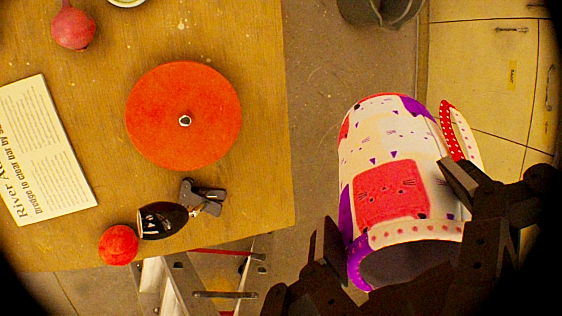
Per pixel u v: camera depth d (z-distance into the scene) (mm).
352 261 136
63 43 402
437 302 68
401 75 1542
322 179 1557
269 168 616
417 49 1524
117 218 548
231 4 514
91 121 493
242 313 745
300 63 1360
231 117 474
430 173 141
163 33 494
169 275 822
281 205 648
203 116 459
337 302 86
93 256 551
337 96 1459
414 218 122
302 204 1559
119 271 1354
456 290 60
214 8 508
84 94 479
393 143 170
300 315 112
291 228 1579
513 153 986
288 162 626
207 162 482
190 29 505
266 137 597
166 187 562
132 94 423
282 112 593
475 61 1115
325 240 133
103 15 459
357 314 76
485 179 103
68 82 467
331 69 1413
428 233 114
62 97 469
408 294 77
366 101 231
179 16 494
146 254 584
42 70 449
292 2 1279
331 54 1394
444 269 78
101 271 1326
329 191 1590
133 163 532
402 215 126
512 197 85
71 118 481
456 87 1238
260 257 1016
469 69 1152
